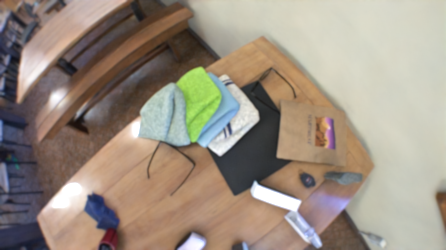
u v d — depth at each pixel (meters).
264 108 0.569
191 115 0.484
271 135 0.546
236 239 0.466
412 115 0.317
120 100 1.385
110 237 0.400
